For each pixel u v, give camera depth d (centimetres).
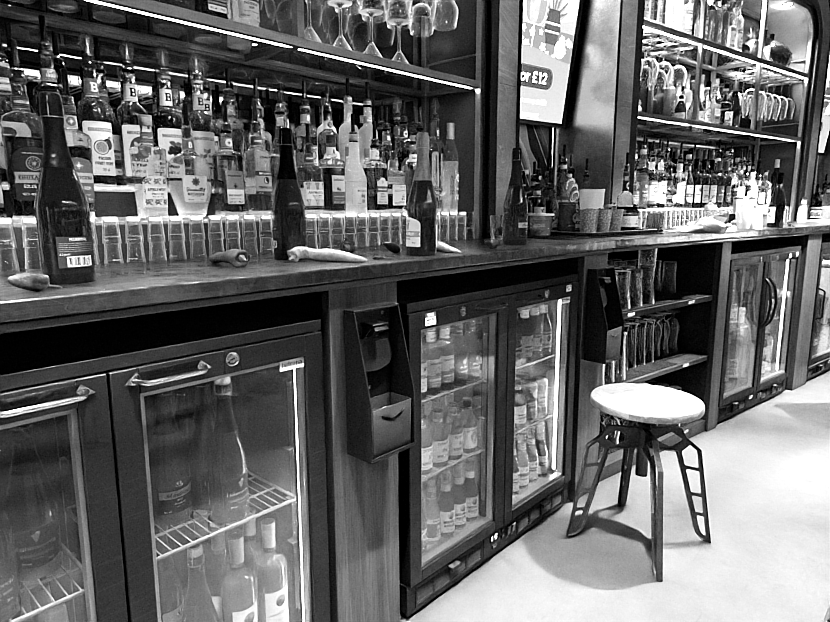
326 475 141.8
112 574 104.3
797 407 343.5
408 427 144.4
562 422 222.7
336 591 144.9
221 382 126.4
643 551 201.4
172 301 103.5
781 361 359.0
